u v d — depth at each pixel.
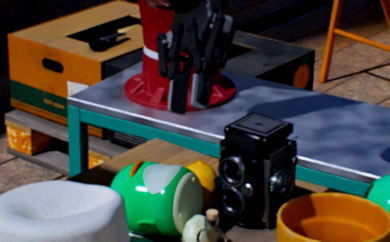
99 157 3.492
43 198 1.484
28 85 3.670
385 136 1.982
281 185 1.622
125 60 3.448
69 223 1.408
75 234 1.401
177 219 1.575
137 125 2.066
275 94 2.161
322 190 3.084
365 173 1.841
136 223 1.597
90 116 2.120
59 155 3.712
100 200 1.501
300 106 2.107
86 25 3.760
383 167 1.864
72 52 3.509
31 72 3.642
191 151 1.919
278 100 2.133
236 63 3.437
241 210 1.633
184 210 1.588
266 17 5.203
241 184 1.621
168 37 1.391
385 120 2.050
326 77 4.418
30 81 3.658
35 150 3.709
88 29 3.734
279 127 1.648
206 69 1.306
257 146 1.612
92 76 3.470
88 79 3.485
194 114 2.064
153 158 1.891
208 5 1.321
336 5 4.335
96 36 3.977
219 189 1.658
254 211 1.643
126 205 1.593
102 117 2.105
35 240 1.392
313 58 3.564
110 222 1.436
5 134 3.917
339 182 1.873
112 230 1.441
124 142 3.463
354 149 1.929
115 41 3.576
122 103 2.108
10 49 3.675
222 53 1.308
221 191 1.645
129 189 1.592
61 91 3.575
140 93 2.129
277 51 3.542
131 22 3.921
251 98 2.141
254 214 1.645
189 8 1.351
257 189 1.633
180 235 1.599
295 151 1.673
